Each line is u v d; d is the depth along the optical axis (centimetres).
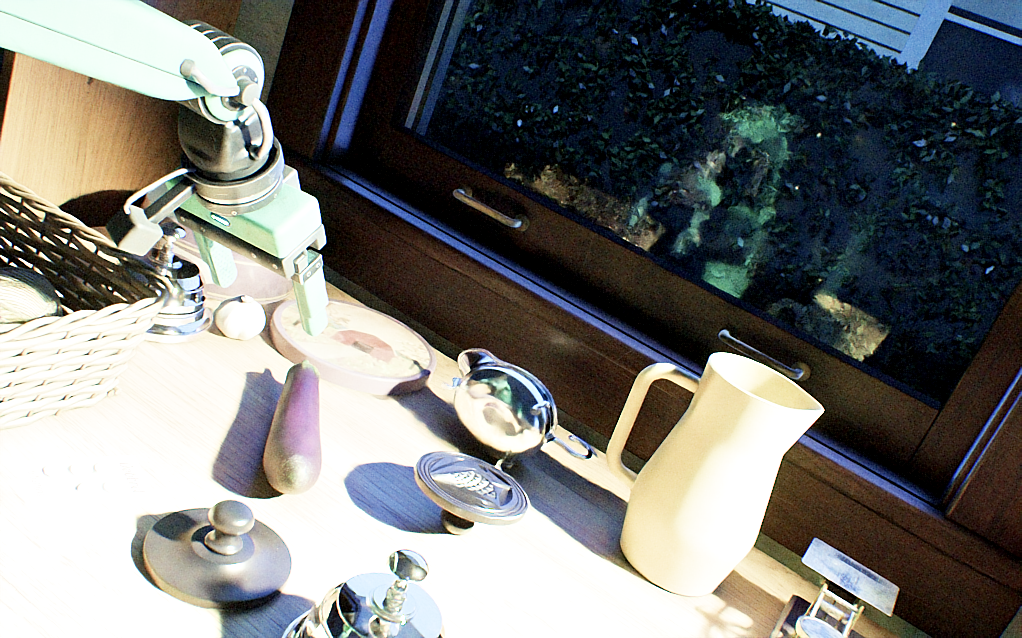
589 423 107.6
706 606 85.4
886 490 91.6
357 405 95.0
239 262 103.5
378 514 79.3
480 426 93.6
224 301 97.6
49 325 66.7
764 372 87.0
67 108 108.2
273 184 66.8
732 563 84.0
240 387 89.7
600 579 82.9
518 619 73.6
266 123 61.4
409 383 100.8
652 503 83.6
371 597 59.4
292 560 68.8
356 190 117.1
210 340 95.9
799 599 89.2
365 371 98.6
